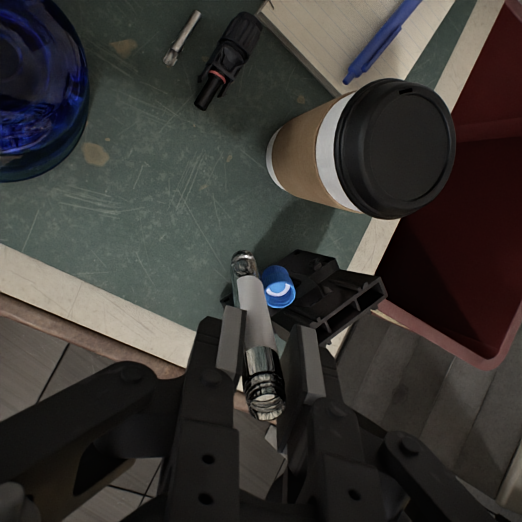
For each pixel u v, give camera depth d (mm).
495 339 549
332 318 270
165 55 292
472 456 1045
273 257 340
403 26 352
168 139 301
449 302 616
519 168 624
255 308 181
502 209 616
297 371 150
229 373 137
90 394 113
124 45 285
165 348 318
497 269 585
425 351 1257
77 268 288
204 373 129
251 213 330
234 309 167
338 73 335
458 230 654
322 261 308
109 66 283
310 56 325
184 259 314
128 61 286
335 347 374
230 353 144
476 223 637
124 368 122
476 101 647
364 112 231
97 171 286
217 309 327
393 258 722
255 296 187
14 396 1135
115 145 289
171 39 295
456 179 696
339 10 330
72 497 111
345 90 339
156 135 298
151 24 289
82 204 285
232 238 326
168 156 302
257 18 315
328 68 331
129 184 295
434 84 381
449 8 367
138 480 1283
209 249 320
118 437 121
